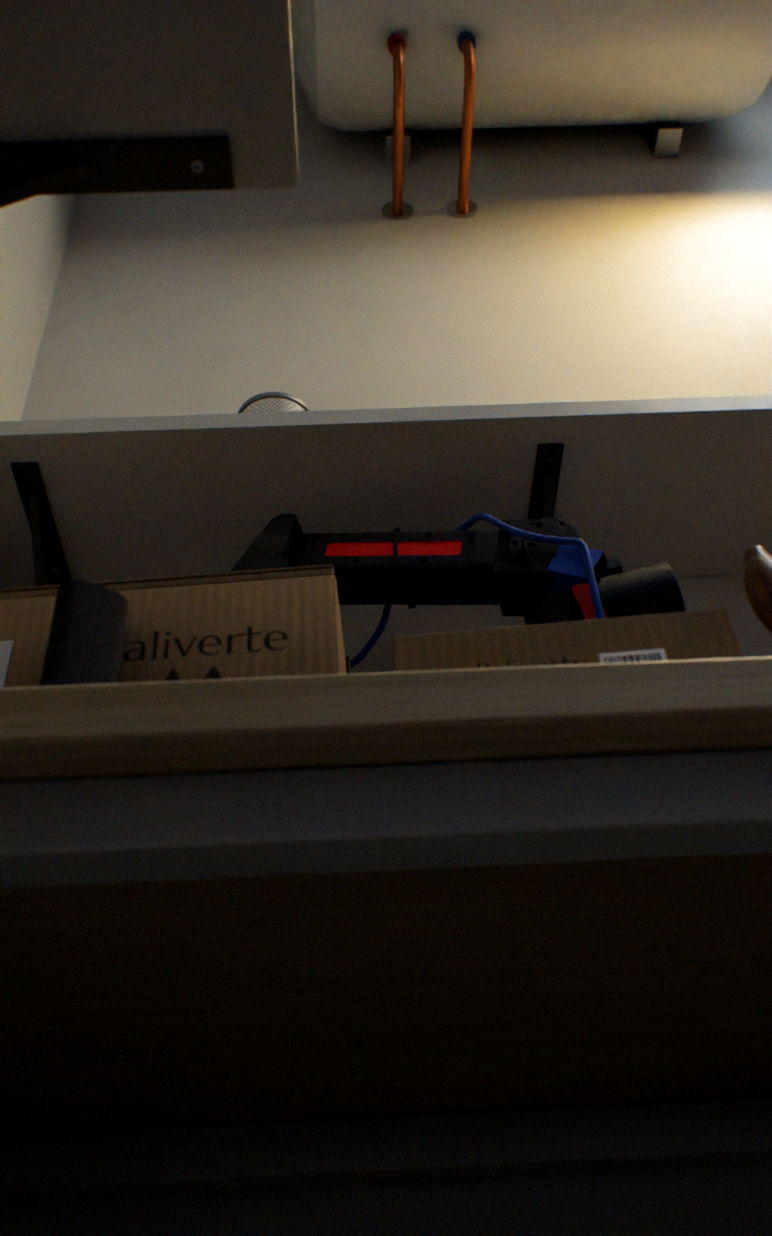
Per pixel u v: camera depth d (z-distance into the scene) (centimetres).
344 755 46.6
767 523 115.0
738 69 168.4
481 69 166.3
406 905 56.5
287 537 99.5
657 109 176.3
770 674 47.1
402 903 56.3
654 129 183.6
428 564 96.0
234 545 113.6
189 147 52.3
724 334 151.1
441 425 103.6
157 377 145.2
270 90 51.0
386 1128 78.1
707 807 45.5
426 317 154.2
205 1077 72.1
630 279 160.4
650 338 150.5
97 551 113.3
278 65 50.2
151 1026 65.8
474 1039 69.6
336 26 160.8
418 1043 69.7
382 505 110.6
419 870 53.9
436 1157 76.8
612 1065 74.0
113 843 44.5
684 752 47.4
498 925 58.5
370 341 150.4
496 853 46.0
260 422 103.1
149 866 45.4
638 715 45.8
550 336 151.0
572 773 46.6
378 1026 67.4
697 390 142.8
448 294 158.0
